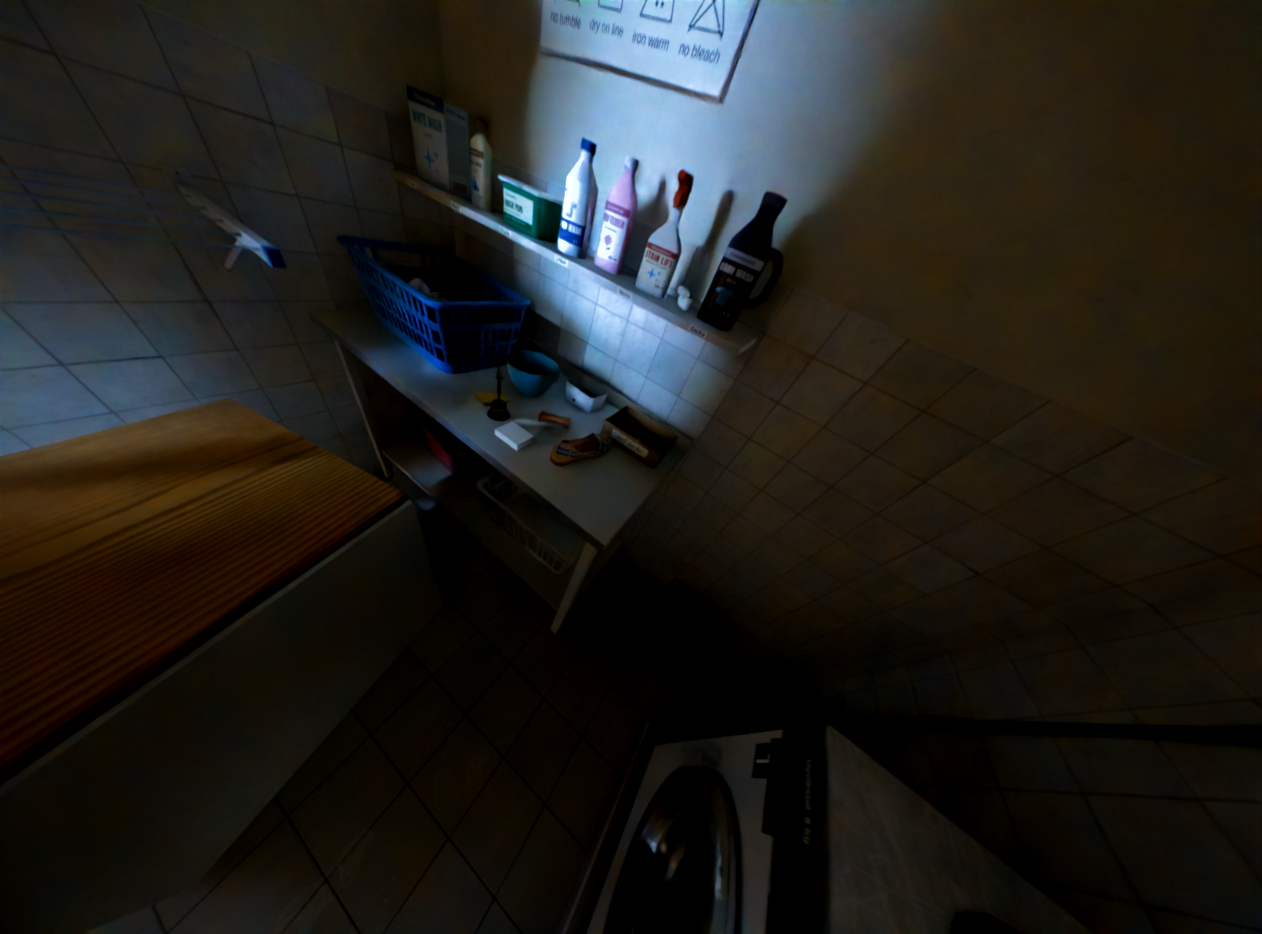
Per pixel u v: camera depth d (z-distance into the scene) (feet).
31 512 1.666
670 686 4.292
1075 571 2.349
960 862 1.367
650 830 2.307
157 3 1.982
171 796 1.749
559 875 2.815
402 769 2.978
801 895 1.245
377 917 2.395
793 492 3.287
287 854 2.467
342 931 2.311
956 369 2.186
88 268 2.277
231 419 2.463
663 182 2.631
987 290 1.959
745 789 1.862
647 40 2.259
